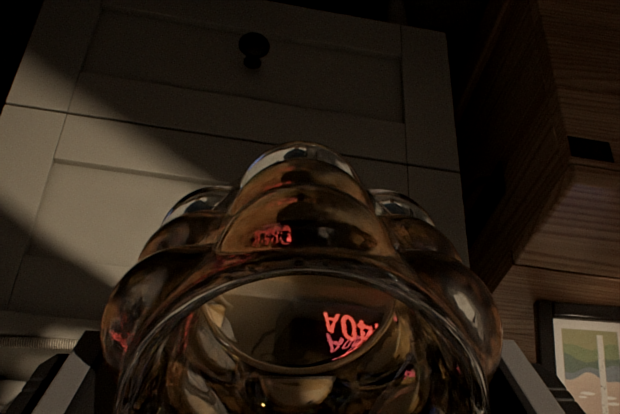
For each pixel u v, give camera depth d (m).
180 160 0.691
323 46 0.829
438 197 0.729
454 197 0.733
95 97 0.714
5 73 1.125
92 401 0.120
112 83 0.728
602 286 0.790
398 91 0.815
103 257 0.627
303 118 0.753
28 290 0.588
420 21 1.023
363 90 0.805
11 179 0.643
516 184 0.811
